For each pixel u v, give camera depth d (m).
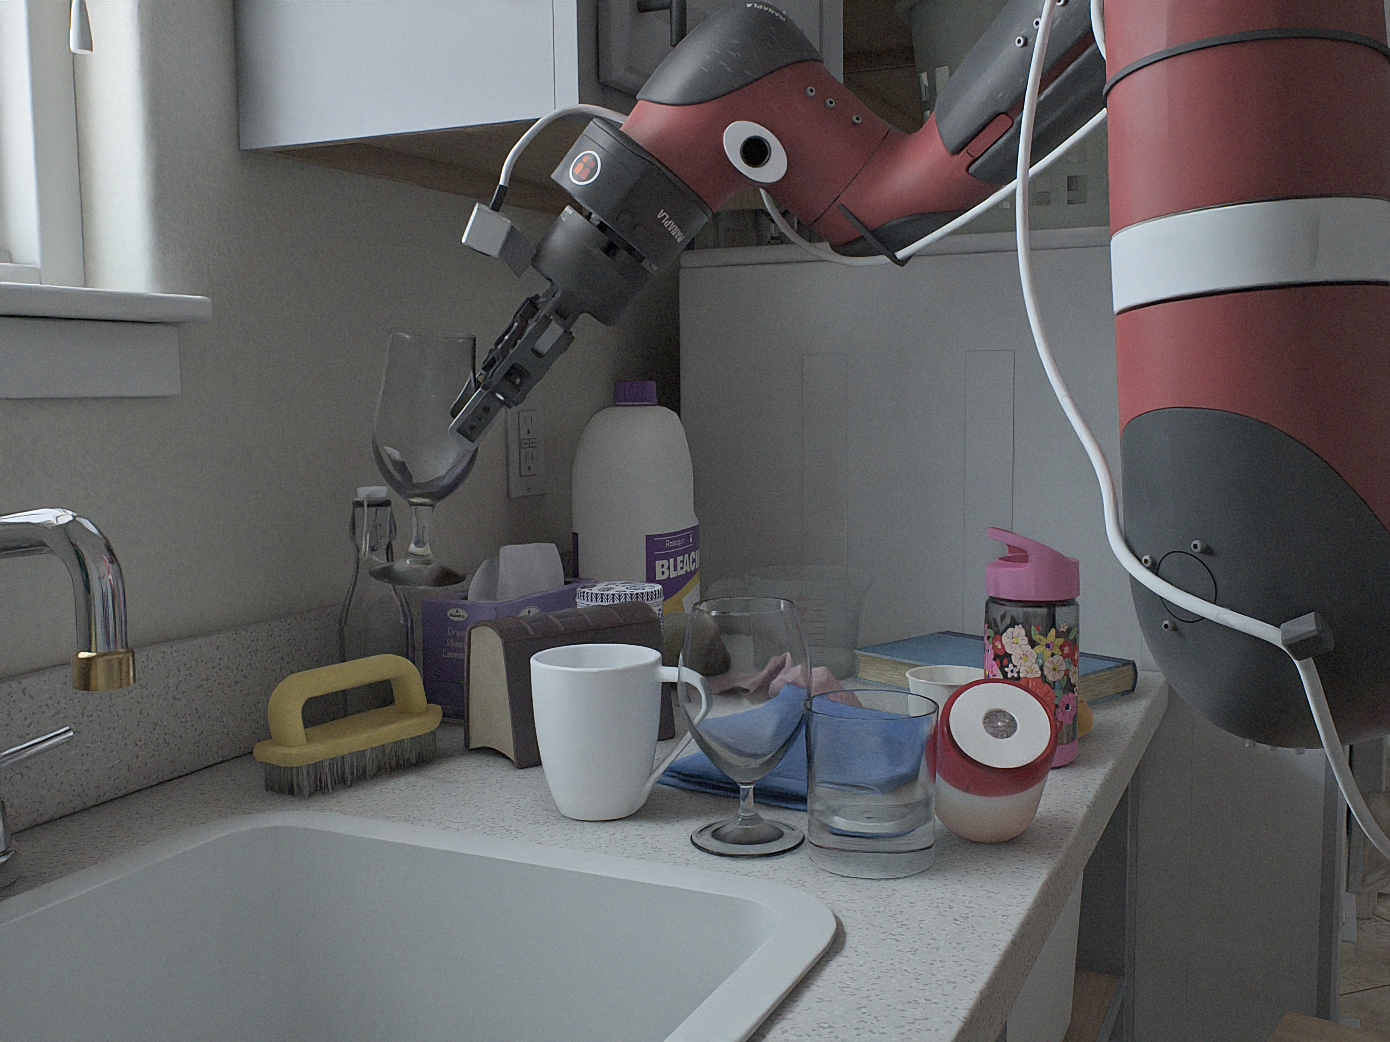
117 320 0.984
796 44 0.873
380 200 1.230
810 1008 0.627
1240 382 0.500
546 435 1.502
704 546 1.560
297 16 1.033
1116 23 0.540
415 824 0.897
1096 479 1.369
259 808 0.935
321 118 1.032
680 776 0.982
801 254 1.478
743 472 1.531
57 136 0.996
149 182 0.996
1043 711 0.813
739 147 0.873
